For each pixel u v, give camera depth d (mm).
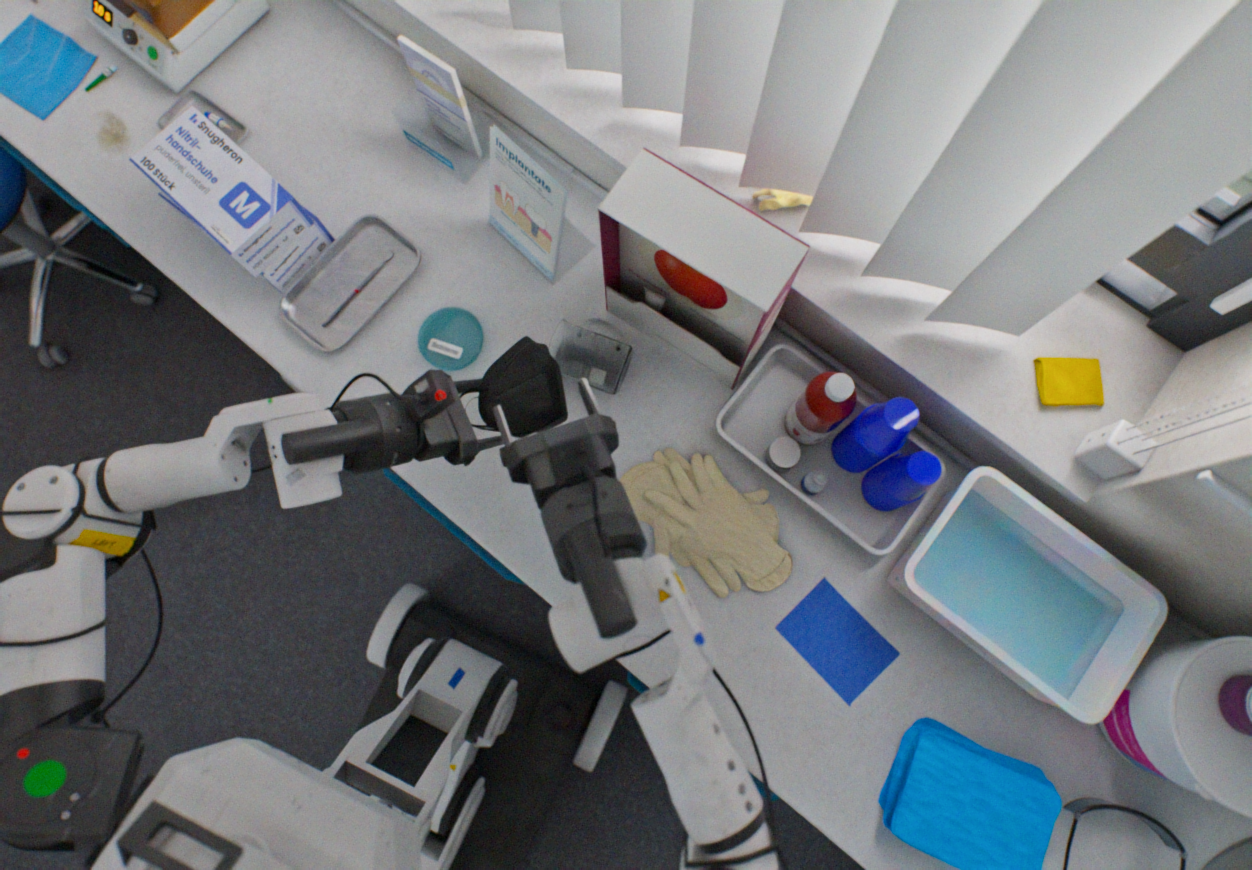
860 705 1055
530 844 1793
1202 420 858
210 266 1216
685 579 1097
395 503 1989
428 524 1976
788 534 1112
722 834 644
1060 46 610
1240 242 821
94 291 2133
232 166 1090
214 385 2066
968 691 1059
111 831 705
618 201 897
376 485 2000
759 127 929
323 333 1187
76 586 797
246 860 612
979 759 986
